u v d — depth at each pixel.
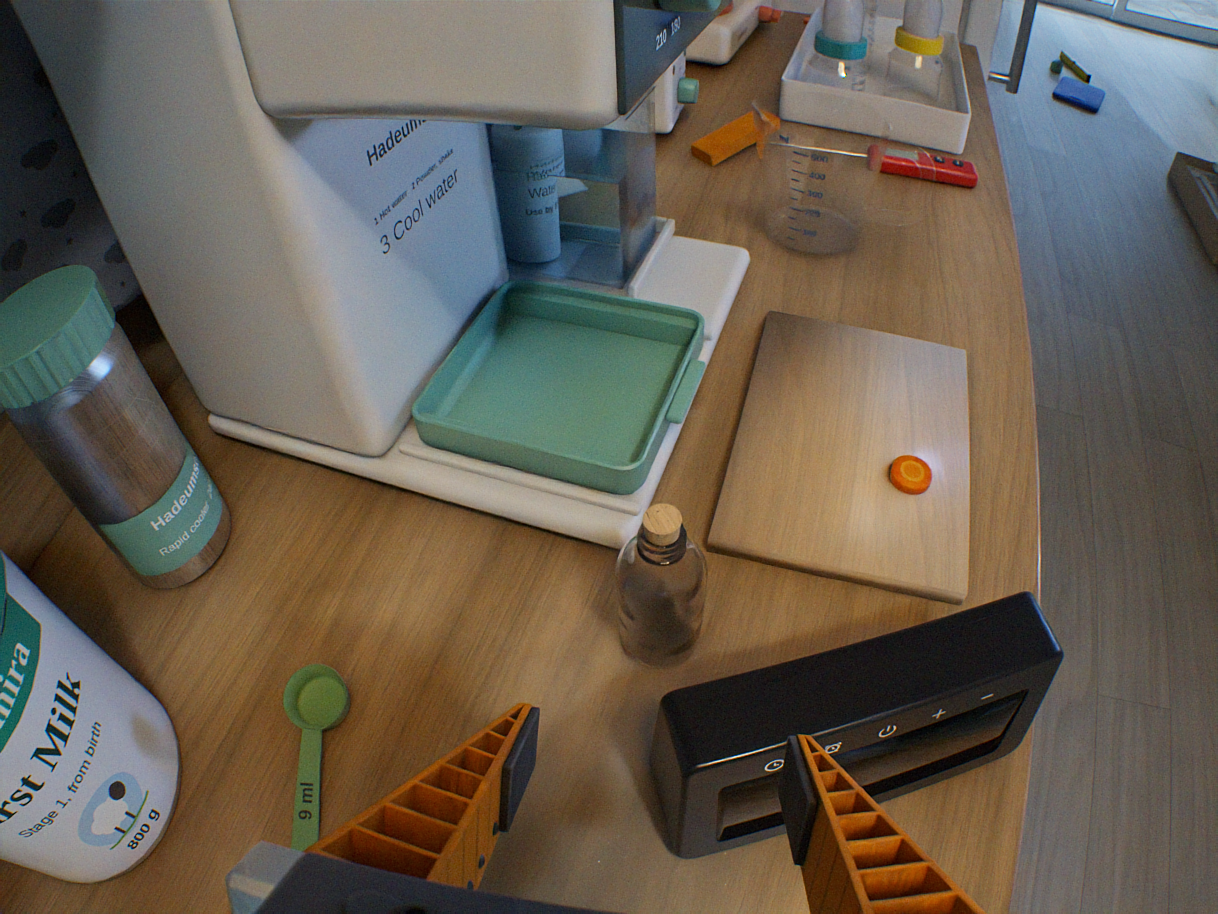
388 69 0.223
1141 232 2.244
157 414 0.350
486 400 0.451
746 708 0.265
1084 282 2.034
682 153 0.696
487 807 0.131
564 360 0.470
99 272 0.370
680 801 0.267
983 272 0.564
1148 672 1.246
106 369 0.305
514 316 0.500
